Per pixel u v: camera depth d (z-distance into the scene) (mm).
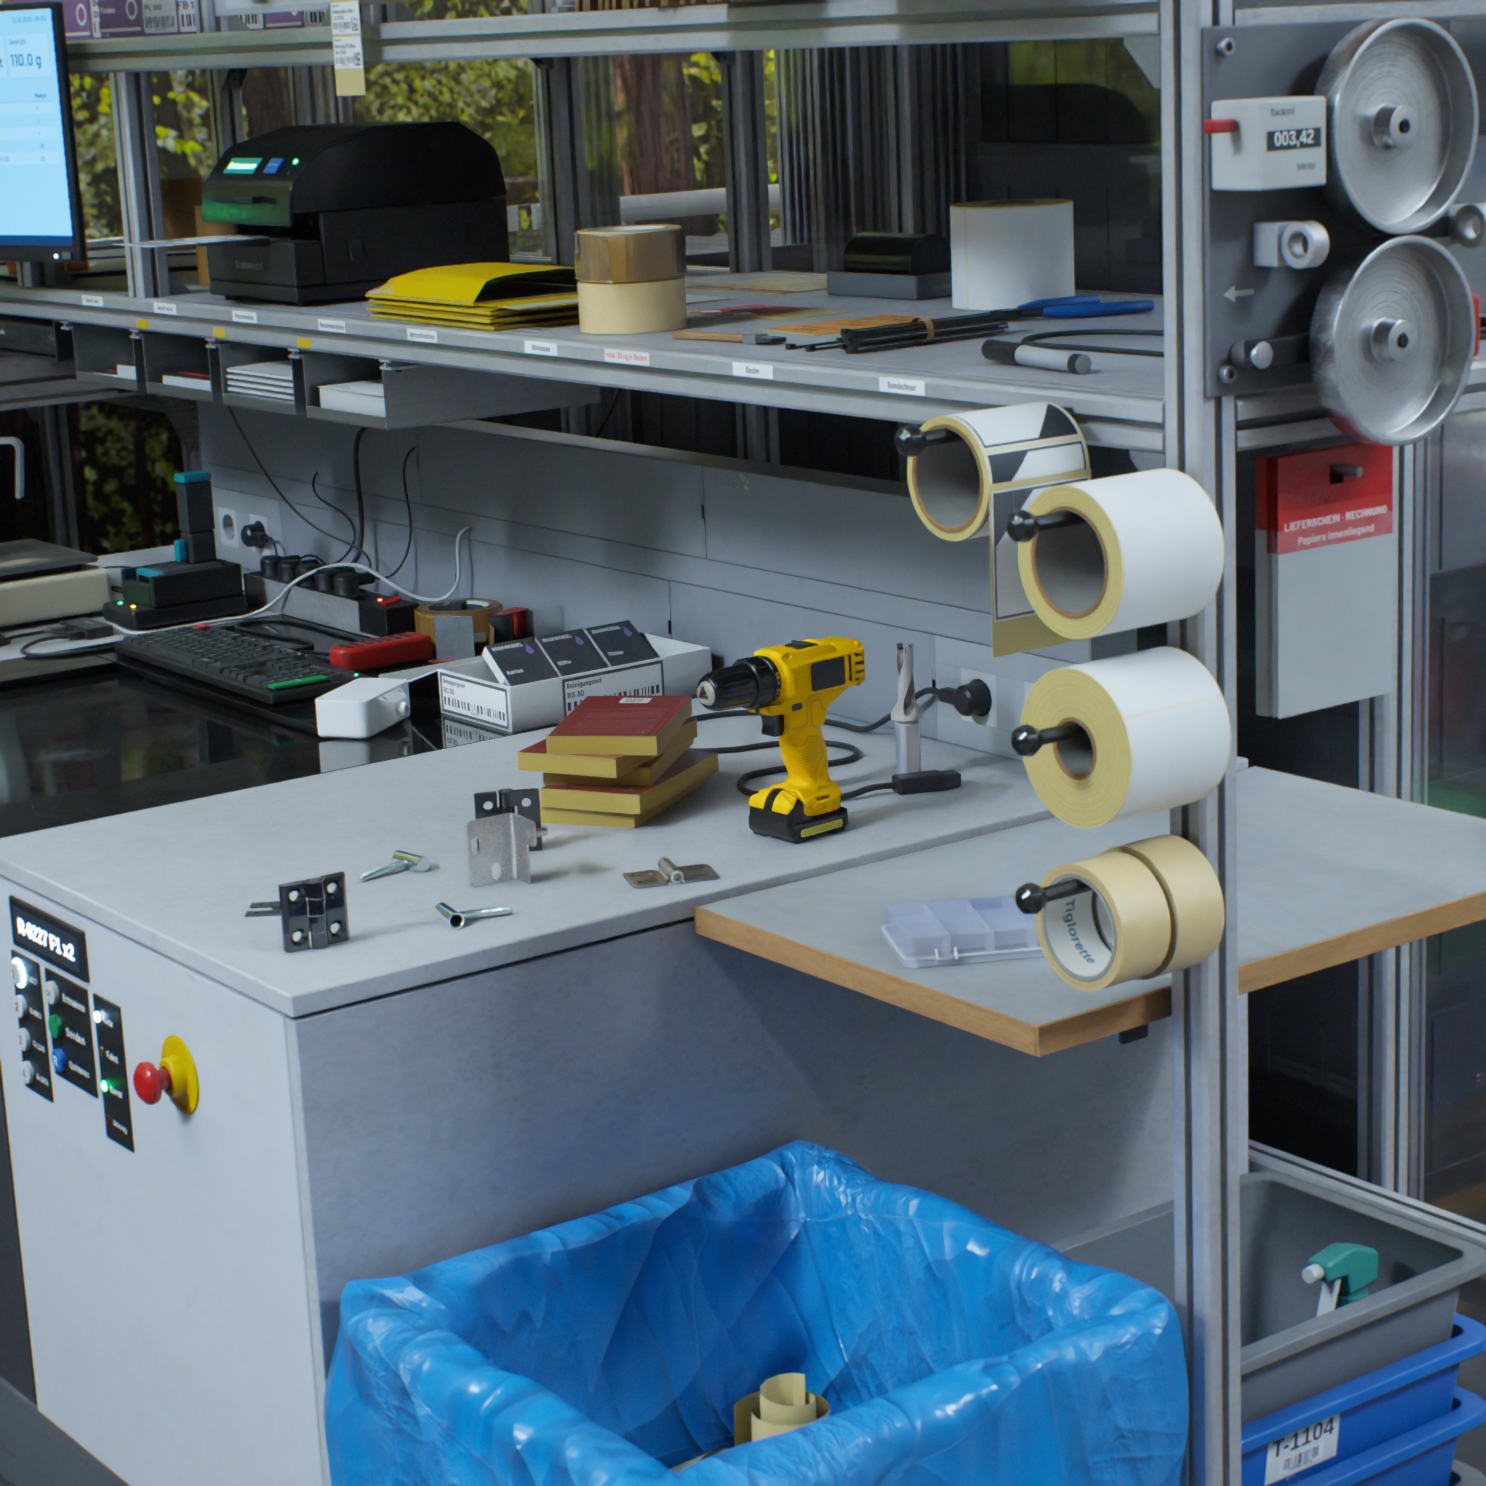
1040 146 3430
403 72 5712
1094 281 3403
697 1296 2658
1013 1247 2501
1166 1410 2366
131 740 3436
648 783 2921
